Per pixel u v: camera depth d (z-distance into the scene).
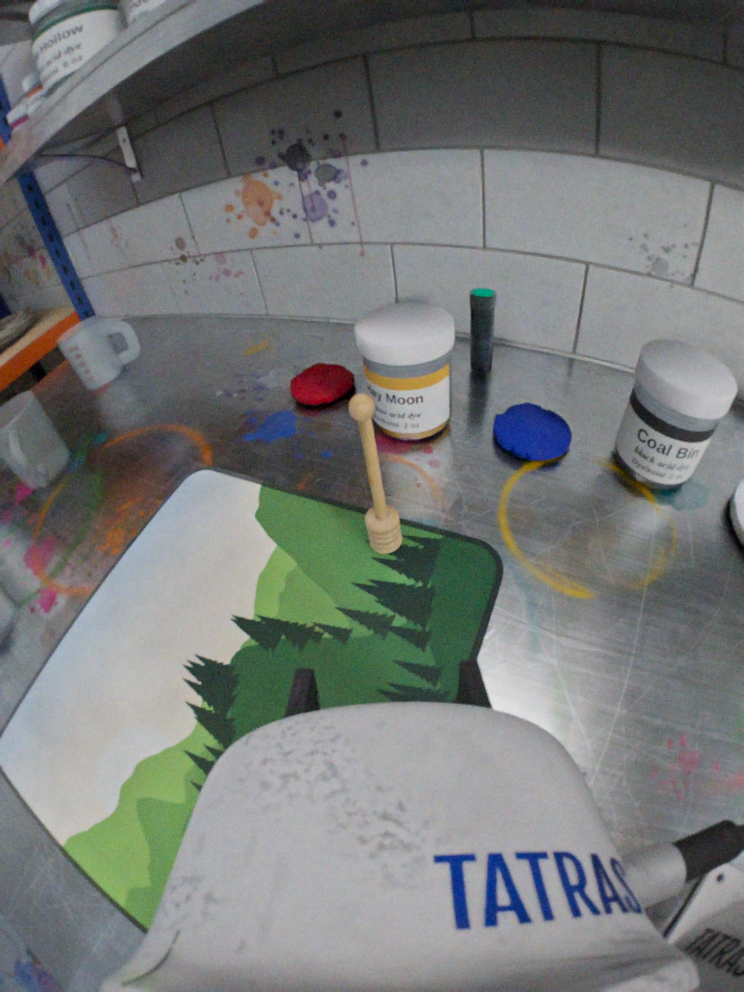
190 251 0.501
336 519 0.278
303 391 0.375
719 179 0.189
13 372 0.602
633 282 0.295
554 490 0.273
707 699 0.160
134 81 0.209
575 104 0.207
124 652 0.227
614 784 0.147
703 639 0.183
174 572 0.266
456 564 0.243
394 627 0.222
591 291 0.323
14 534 0.323
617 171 0.233
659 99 0.170
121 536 0.300
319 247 0.421
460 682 0.093
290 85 0.280
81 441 0.409
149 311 0.644
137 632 0.236
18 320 0.661
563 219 0.288
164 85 0.255
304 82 0.274
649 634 0.194
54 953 0.094
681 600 0.202
